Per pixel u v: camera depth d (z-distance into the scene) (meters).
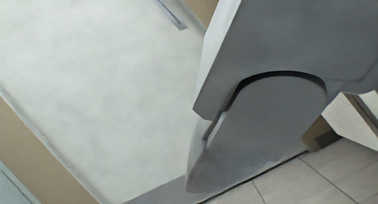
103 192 2.121
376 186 1.376
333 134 2.033
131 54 2.059
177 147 2.102
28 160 2.041
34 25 2.043
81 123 2.088
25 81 2.068
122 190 2.120
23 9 2.035
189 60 2.063
